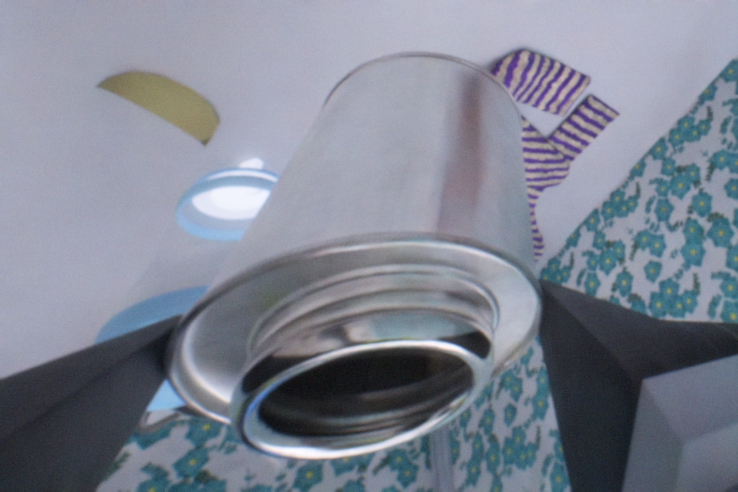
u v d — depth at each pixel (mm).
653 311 478
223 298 70
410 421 93
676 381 61
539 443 502
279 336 70
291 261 68
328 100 126
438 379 100
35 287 305
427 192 86
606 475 65
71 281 314
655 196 540
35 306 312
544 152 459
